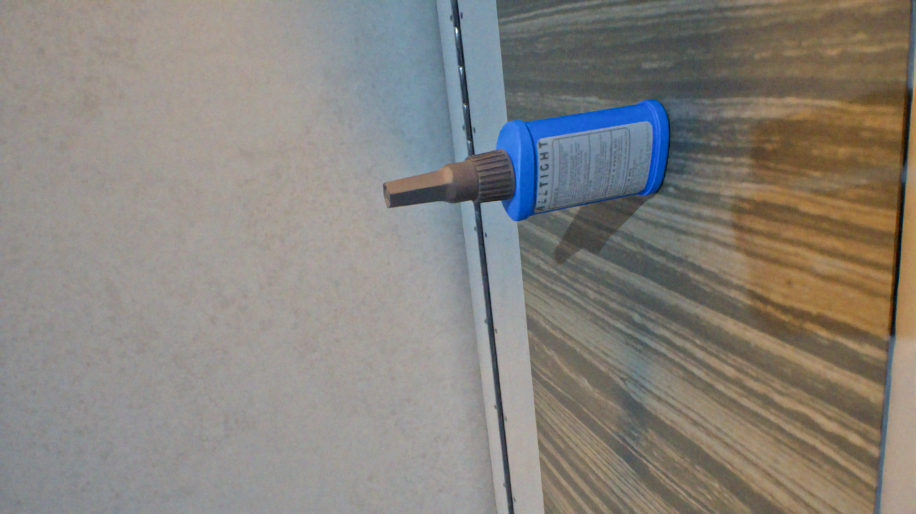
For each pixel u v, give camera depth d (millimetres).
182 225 477
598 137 252
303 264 513
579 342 377
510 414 527
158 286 482
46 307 461
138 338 486
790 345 224
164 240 476
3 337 456
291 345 525
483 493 618
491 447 595
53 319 464
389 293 541
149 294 481
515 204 253
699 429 284
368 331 543
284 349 524
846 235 194
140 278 476
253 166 484
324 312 527
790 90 203
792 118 204
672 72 253
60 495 493
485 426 602
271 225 498
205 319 498
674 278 279
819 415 218
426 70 509
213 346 505
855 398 203
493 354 532
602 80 300
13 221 442
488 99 438
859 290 194
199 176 473
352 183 510
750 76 217
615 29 282
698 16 234
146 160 460
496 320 512
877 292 188
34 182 440
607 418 363
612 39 286
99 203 456
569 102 332
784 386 231
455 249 551
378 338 548
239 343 511
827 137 194
